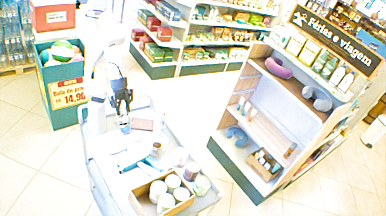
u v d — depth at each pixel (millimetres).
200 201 1178
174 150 1348
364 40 3159
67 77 1802
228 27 3623
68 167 1879
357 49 1576
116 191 1043
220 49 4152
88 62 977
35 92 2281
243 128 2698
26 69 2436
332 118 1589
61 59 1769
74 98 1999
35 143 1888
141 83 3073
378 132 3991
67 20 1986
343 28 6245
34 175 1694
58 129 2086
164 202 997
